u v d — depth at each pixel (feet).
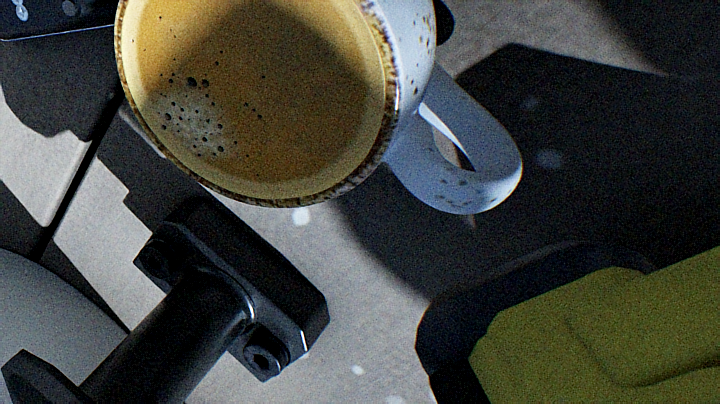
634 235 0.513
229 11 0.483
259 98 0.501
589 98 0.490
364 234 0.672
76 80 0.843
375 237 0.665
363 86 0.444
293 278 0.748
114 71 0.794
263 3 0.463
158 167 0.820
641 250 0.515
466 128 0.486
